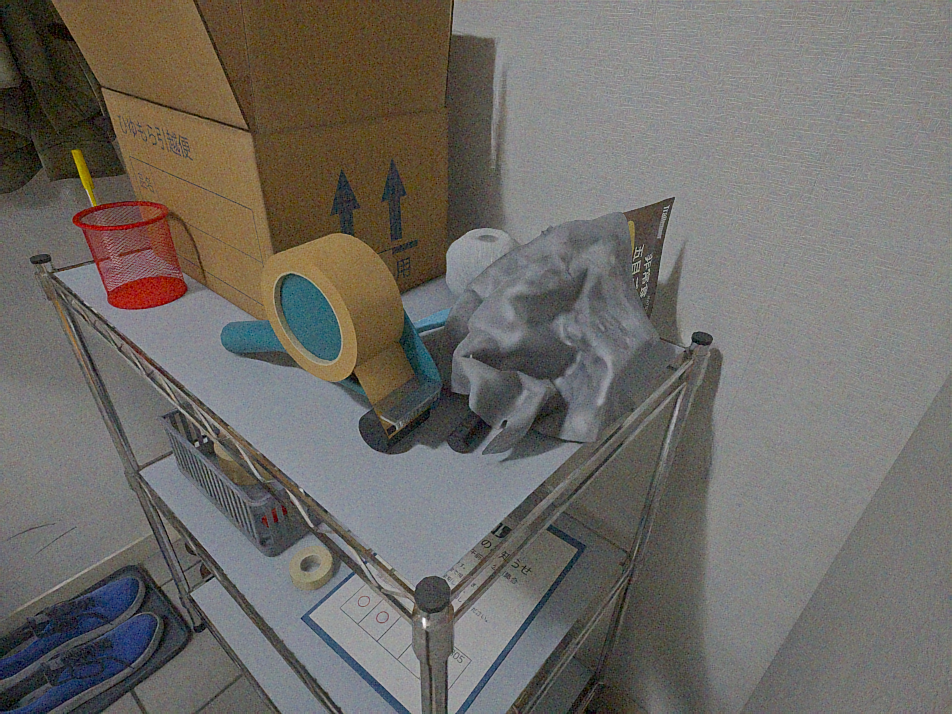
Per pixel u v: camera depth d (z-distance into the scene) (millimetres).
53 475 1024
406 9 511
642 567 762
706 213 549
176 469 871
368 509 382
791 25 447
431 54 557
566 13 562
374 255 402
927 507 312
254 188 487
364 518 375
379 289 394
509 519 803
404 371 433
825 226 486
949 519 260
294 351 437
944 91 405
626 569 744
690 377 578
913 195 439
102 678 990
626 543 817
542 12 579
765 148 493
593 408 435
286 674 922
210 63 429
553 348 448
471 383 412
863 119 441
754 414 601
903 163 435
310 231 535
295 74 460
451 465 421
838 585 486
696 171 539
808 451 578
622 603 806
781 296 534
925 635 215
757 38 465
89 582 1155
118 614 1095
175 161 572
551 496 398
